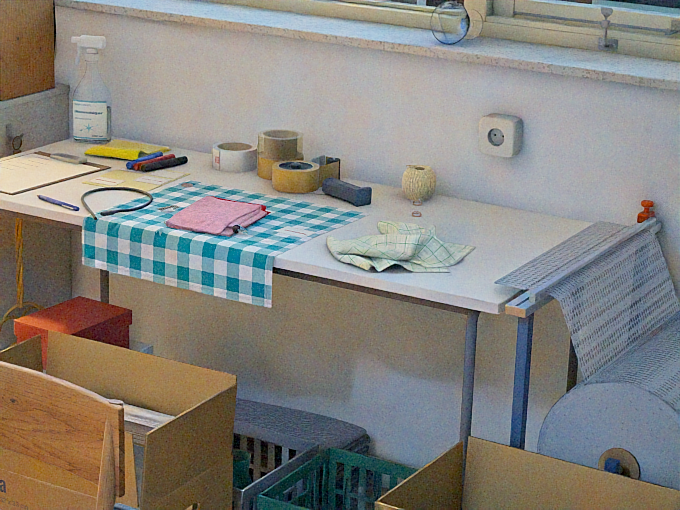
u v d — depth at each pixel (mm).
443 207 3664
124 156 3955
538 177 3672
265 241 3380
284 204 3644
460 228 3514
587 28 3719
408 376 3969
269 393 4190
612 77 3491
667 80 3433
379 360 3999
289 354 4130
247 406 4067
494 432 3886
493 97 3680
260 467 3860
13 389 2564
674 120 3483
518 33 3800
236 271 3334
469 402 3183
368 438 3988
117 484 2448
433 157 3792
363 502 3734
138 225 3455
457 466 3134
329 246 3317
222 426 3367
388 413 4023
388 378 3999
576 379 3652
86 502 3231
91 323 3814
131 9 4077
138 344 3979
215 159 3904
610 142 3567
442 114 3754
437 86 3744
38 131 4209
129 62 4163
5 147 4112
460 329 3865
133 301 4343
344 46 3840
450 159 3772
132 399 3535
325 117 3912
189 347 4285
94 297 4407
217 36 4011
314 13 4059
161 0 4191
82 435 2491
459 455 3134
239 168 3891
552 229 3528
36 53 4146
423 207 3659
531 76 3622
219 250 3348
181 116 4122
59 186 3730
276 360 4155
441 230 3496
